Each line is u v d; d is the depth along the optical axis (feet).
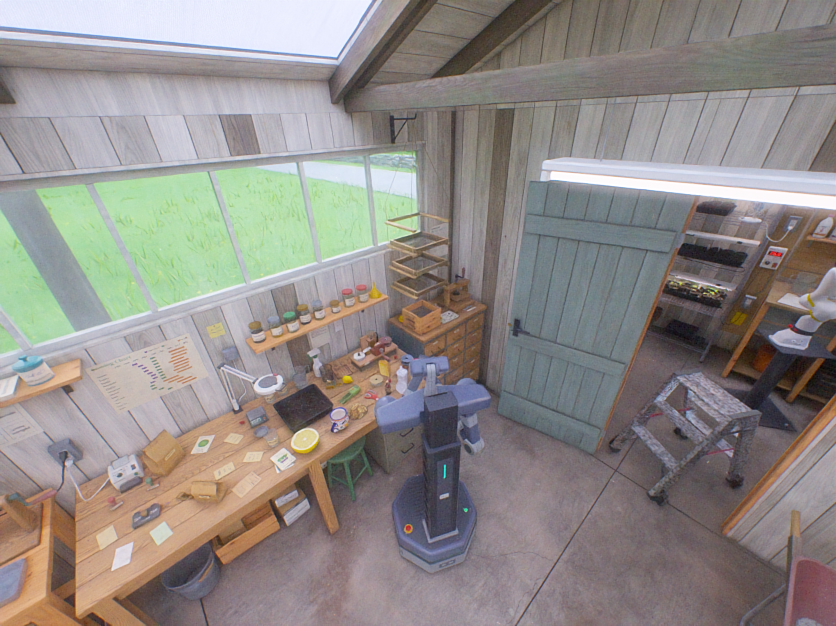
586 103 5.807
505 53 6.497
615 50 5.251
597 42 5.380
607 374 7.269
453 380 9.646
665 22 4.729
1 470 4.741
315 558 6.674
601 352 7.117
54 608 4.137
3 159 3.751
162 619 5.912
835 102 3.937
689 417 8.293
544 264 6.938
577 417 8.227
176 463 5.680
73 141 4.048
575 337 7.692
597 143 5.913
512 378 8.821
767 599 5.311
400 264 7.661
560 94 3.379
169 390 5.857
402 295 8.938
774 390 10.307
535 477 8.041
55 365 4.710
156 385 5.685
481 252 8.832
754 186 2.496
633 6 4.911
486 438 9.050
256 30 4.294
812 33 2.165
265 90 5.163
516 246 7.960
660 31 4.800
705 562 6.442
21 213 10.589
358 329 8.328
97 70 3.969
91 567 4.403
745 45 2.386
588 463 8.326
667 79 2.753
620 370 7.003
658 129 5.221
